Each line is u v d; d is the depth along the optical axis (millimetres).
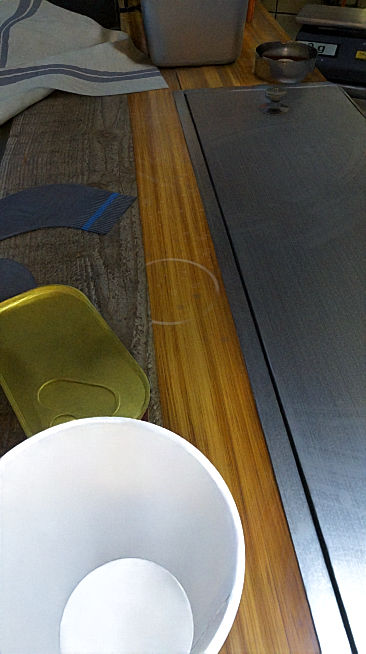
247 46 766
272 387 320
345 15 942
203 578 196
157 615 225
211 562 180
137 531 225
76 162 524
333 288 382
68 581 226
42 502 188
